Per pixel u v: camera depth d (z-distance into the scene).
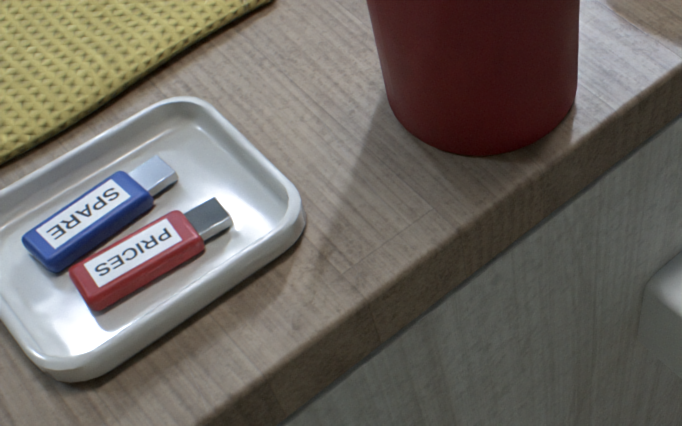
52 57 0.380
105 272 0.314
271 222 0.337
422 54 0.320
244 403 0.307
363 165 0.358
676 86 0.399
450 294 0.368
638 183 0.433
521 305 0.421
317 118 0.372
